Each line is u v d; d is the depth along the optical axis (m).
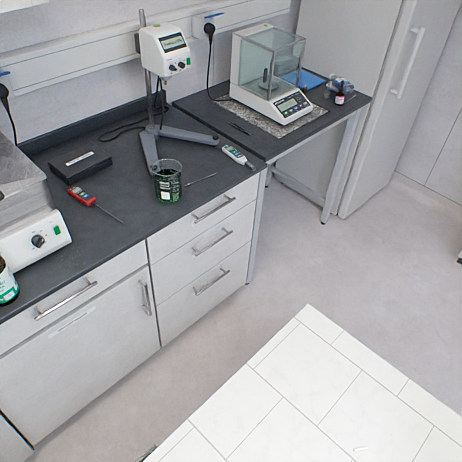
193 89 2.039
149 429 1.757
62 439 1.709
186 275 1.718
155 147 1.611
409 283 2.394
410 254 2.557
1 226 1.111
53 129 1.620
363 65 2.073
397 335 2.145
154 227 1.353
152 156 1.567
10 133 1.506
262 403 1.137
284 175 2.746
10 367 1.258
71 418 1.770
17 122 1.502
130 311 1.565
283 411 1.124
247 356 2.020
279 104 1.827
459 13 2.233
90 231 1.325
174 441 1.056
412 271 2.460
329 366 1.224
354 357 1.249
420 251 2.579
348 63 2.127
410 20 1.820
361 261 2.496
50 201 1.190
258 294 2.285
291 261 2.467
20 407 1.401
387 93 2.076
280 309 2.223
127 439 1.723
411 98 2.364
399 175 2.988
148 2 1.613
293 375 1.199
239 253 1.960
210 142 1.664
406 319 2.217
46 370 1.393
